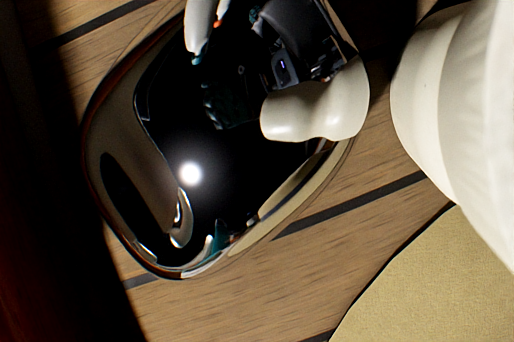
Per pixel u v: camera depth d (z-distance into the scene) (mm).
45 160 164
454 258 189
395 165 190
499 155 56
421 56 147
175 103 110
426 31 161
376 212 189
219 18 119
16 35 159
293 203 131
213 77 113
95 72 163
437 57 137
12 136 152
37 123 163
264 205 123
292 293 183
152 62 113
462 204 90
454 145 80
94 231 165
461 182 80
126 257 168
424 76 140
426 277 188
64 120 161
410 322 185
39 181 161
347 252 187
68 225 167
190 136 111
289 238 182
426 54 143
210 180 113
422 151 142
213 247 122
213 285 176
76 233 168
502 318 189
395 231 191
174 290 173
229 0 122
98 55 163
